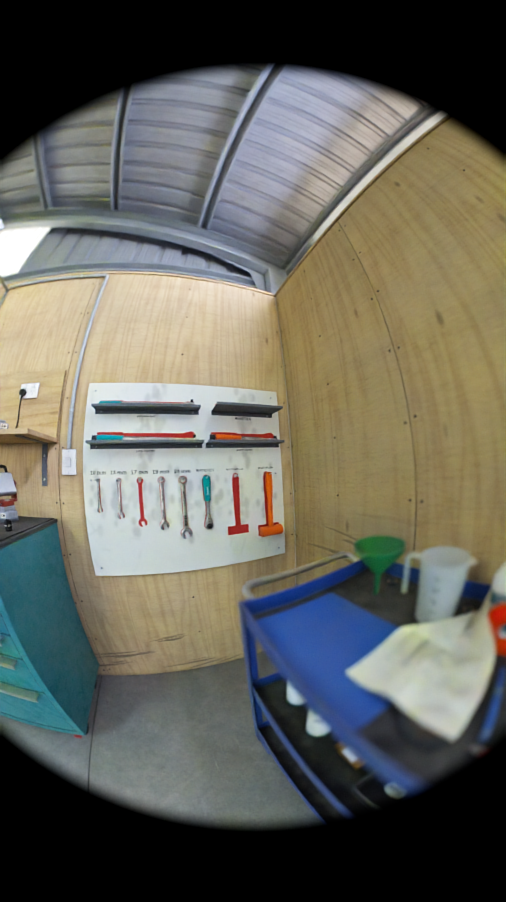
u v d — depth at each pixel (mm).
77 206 764
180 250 1320
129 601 763
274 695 353
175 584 869
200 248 1281
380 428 662
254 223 1221
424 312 450
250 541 1023
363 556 417
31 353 671
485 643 121
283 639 323
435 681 122
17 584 310
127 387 871
